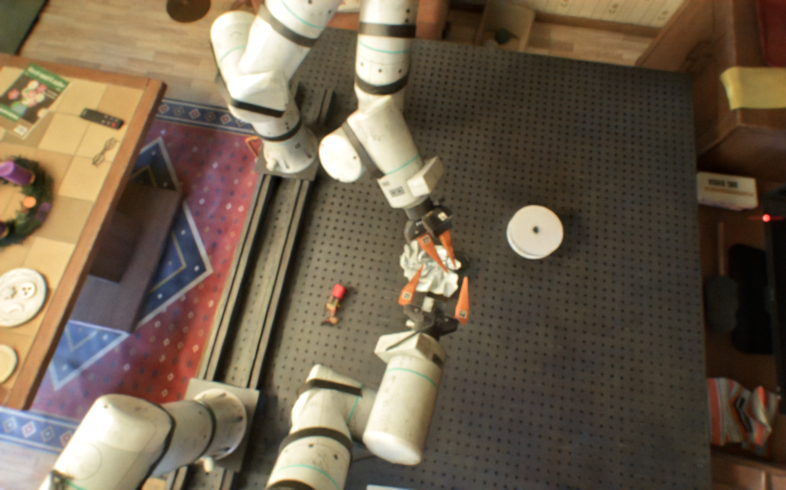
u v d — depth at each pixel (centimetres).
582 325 108.9
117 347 184.9
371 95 79.1
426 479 98.2
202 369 102.4
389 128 72.1
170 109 223.0
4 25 222.3
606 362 106.0
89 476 57.2
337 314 110.4
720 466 112.1
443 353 72.4
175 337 186.0
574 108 129.2
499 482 97.9
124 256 189.2
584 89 131.3
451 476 98.4
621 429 101.7
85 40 238.3
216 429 85.9
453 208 119.4
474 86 132.1
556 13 233.5
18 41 230.7
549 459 99.3
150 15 243.5
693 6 168.1
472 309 110.5
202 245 199.3
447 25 184.6
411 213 81.2
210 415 85.2
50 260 137.1
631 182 121.4
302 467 53.7
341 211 119.4
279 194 121.2
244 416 97.8
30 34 240.0
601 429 101.2
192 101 224.7
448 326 78.0
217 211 204.6
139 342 185.5
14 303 132.1
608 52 232.4
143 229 197.2
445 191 121.0
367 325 109.4
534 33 236.9
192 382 101.0
